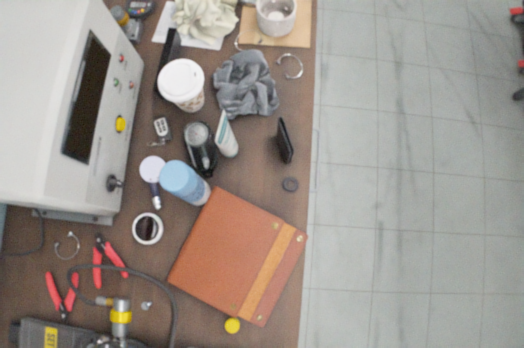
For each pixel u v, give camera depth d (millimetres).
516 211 1582
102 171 618
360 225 1584
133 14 781
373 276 1546
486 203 1591
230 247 685
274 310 687
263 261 679
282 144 690
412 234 1574
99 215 717
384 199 1602
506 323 1493
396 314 1515
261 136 746
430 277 1539
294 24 786
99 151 599
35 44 466
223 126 601
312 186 1616
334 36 1743
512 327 1488
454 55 1723
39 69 458
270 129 748
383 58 1720
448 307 1514
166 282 699
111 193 664
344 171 1626
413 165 1627
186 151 743
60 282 699
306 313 1524
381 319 1513
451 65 1713
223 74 734
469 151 1635
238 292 670
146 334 681
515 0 1788
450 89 1690
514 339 1478
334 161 1634
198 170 714
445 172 1619
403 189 1608
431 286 1532
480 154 1632
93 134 564
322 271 1553
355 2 1779
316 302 1531
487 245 1557
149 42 789
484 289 1523
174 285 697
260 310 684
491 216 1580
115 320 557
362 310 1522
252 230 690
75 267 637
